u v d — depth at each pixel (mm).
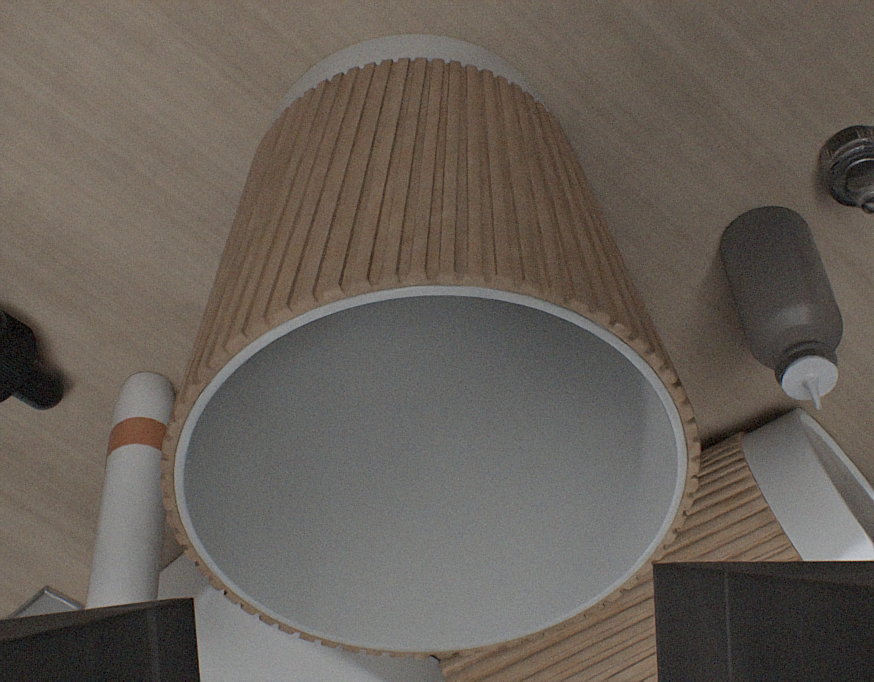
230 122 399
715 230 427
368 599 360
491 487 380
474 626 357
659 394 311
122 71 388
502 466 383
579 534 359
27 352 420
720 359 455
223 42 385
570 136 406
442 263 293
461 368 407
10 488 472
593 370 374
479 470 385
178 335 440
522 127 355
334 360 402
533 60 392
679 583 104
